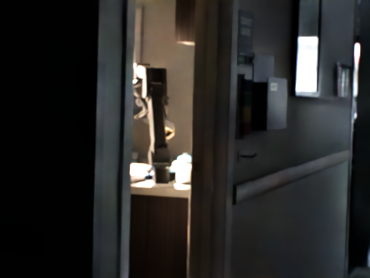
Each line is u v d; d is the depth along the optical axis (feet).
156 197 11.708
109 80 7.567
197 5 10.856
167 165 11.852
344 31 18.434
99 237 7.508
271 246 13.293
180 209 11.617
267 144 12.788
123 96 7.817
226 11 10.794
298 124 14.674
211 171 10.841
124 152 7.843
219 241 10.927
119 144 7.830
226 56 10.815
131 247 11.837
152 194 11.723
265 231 12.907
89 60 7.354
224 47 10.818
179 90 18.131
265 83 11.814
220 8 10.815
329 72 17.062
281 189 13.737
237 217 11.485
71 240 7.461
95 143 7.359
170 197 11.651
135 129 18.441
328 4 16.657
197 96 10.899
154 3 18.219
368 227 23.255
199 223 10.951
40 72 7.488
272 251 13.367
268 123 11.905
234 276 11.478
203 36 10.848
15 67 7.554
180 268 11.647
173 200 11.641
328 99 17.091
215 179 10.912
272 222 13.284
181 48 18.085
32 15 7.490
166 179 11.833
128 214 7.984
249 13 11.489
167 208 11.669
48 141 7.490
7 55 7.572
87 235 7.410
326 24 16.561
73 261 7.463
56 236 7.500
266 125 11.830
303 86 14.707
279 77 13.288
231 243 11.279
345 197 19.510
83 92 7.373
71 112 7.418
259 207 12.521
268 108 11.868
